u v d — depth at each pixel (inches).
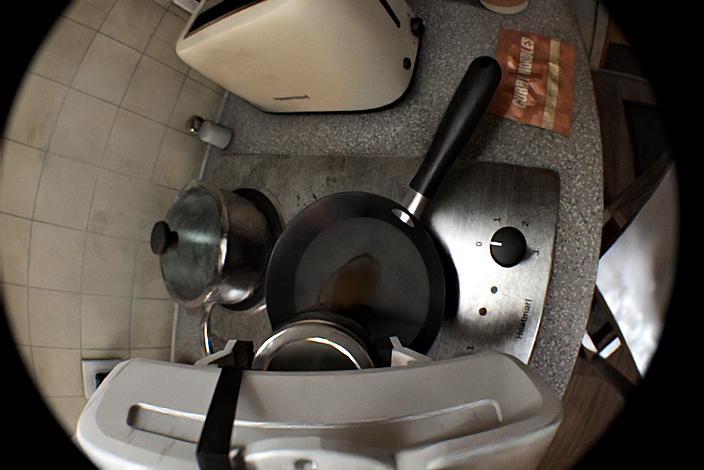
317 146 15.71
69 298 12.86
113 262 15.66
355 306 12.21
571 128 9.30
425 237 10.34
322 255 13.48
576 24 9.09
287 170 16.16
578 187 8.97
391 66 11.38
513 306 9.50
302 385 4.56
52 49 9.34
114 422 2.82
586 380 29.11
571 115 9.26
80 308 13.52
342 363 6.13
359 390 4.41
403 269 11.49
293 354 6.22
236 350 6.27
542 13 10.13
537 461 2.53
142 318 17.61
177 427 3.25
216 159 19.92
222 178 19.11
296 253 13.89
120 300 16.14
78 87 11.75
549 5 9.89
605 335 29.23
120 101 14.49
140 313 17.48
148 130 16.69
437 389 4.25
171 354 19.67
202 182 14.11
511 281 9.72
